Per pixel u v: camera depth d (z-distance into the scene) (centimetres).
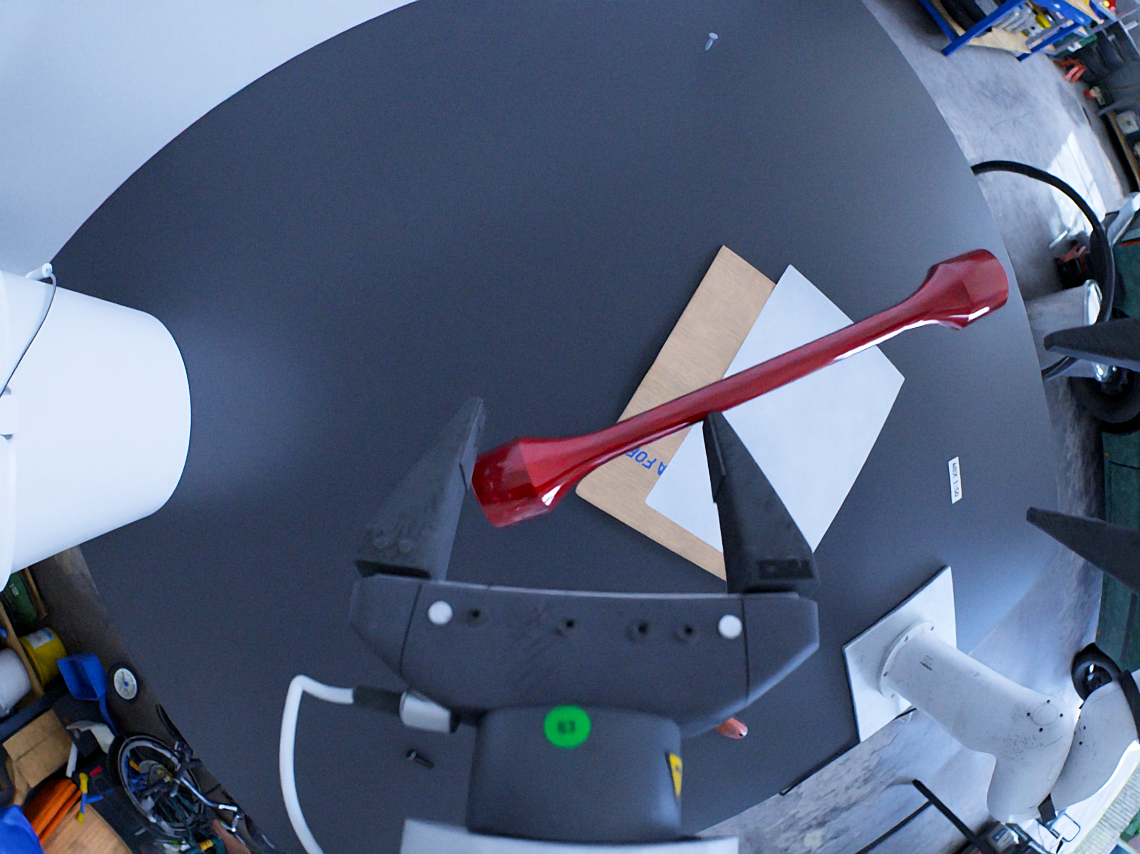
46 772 71.9
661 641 10.7
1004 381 51.2
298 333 44.3
